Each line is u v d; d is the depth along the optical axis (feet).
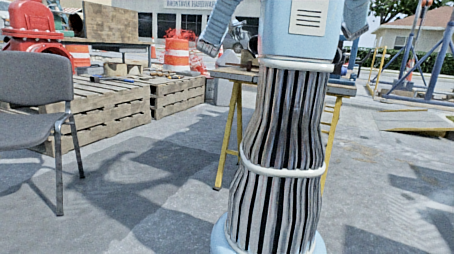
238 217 3.114
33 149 6.987
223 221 3.684
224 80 13.145
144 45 14.321
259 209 2.854
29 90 5.249
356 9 3.130
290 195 2.823
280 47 2.572
